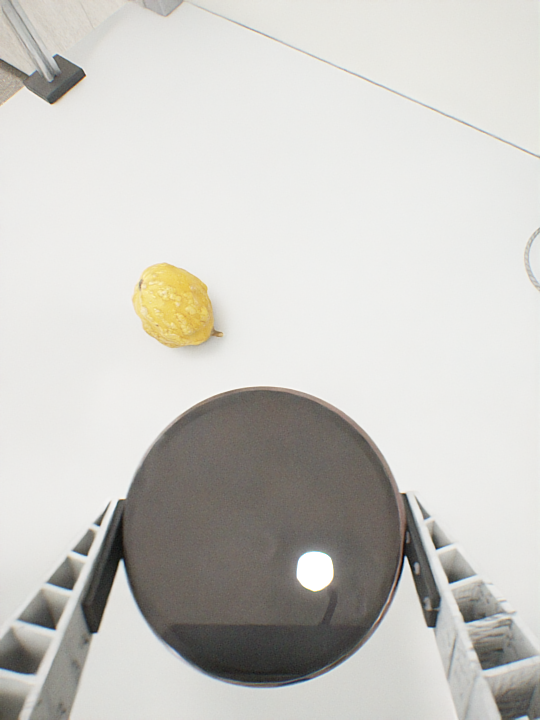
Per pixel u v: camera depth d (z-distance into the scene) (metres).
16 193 0.591
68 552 0.119
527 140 0.475
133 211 0.546
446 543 0.121
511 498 0.366
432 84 0.504
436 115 0.522
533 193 0.464
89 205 0.561
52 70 0.644
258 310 0.468
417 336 0.429
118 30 0.685
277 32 0.605
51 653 0.095
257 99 0.580
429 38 0.466
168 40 0.655
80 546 0.123
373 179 0.504
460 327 0.426
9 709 0.096
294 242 0.491
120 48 0.667
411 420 0.402
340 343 0.440
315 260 0.478
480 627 0.098
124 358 0.474
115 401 0.457
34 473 0.444
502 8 0.399
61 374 0.480
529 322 0.416
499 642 0.102
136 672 0.366
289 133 0.550
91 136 0.607
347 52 0.551
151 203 0.545
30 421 0.465
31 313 0.516
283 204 0.512
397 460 0.392
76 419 0.457
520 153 0.485
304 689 0.342
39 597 0.109
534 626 0.333
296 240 0.491
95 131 0.609
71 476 0.436
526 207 0.460
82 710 0.362
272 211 0.511
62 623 0.101
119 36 0.679
